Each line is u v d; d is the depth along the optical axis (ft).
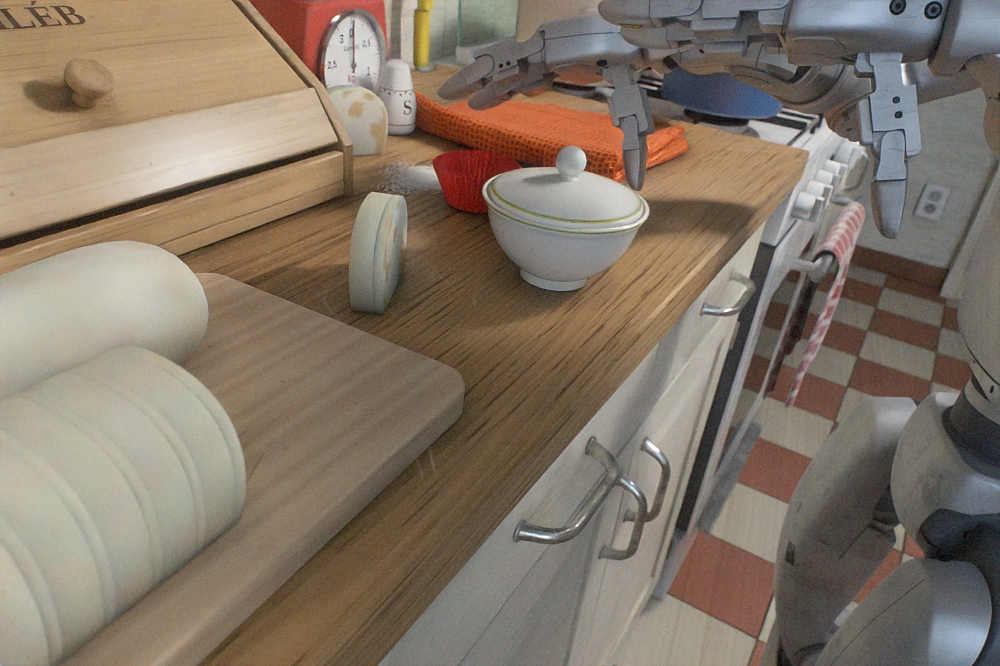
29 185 1.371
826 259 3.441
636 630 4.408
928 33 1.234
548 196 1.570
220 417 0.850
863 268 9.452
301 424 1.119
